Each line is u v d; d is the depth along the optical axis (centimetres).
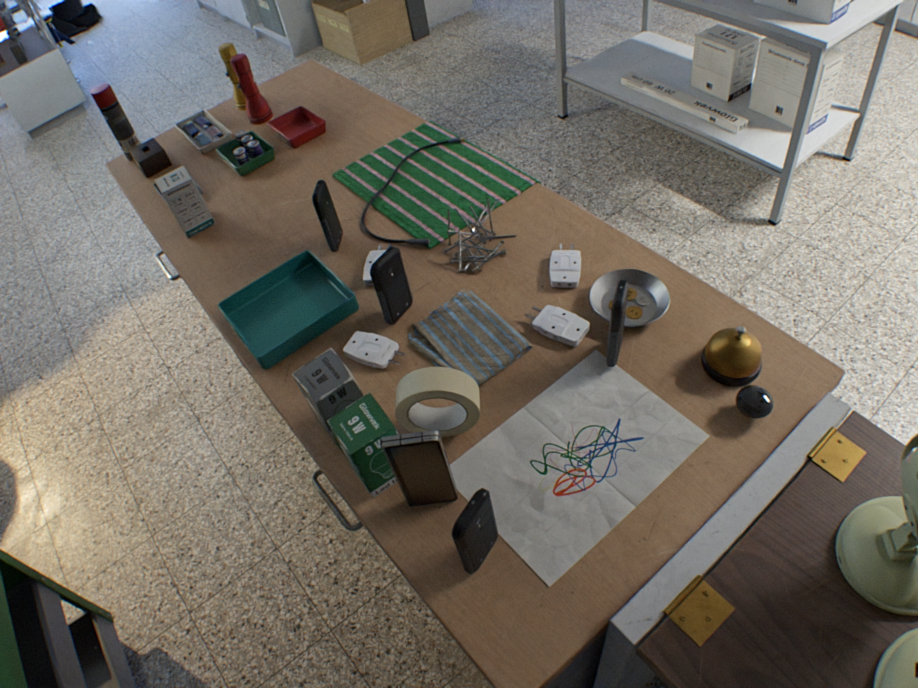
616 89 262.6
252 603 163.1
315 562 168.8
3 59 353.1
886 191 236.3
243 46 411.7
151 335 235.5
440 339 96.9
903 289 203.0
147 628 161.1
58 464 201.0
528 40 356.4
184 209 119.8
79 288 261.7
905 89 284.3
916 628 60.1
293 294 108.5
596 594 70.1
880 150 253.9
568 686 94.4
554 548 74.2
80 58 460.3
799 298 206.4
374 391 93.0
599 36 349.9
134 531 181.2
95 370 227.5
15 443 209.4
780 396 83.4
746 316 93.1
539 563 73.3
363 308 104.4
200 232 125.0
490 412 88.0
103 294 256.3
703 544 70.1
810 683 58.8
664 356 90.3
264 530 176.8
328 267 112.3
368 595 161.2
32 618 132.9
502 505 78.7
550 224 112.1
